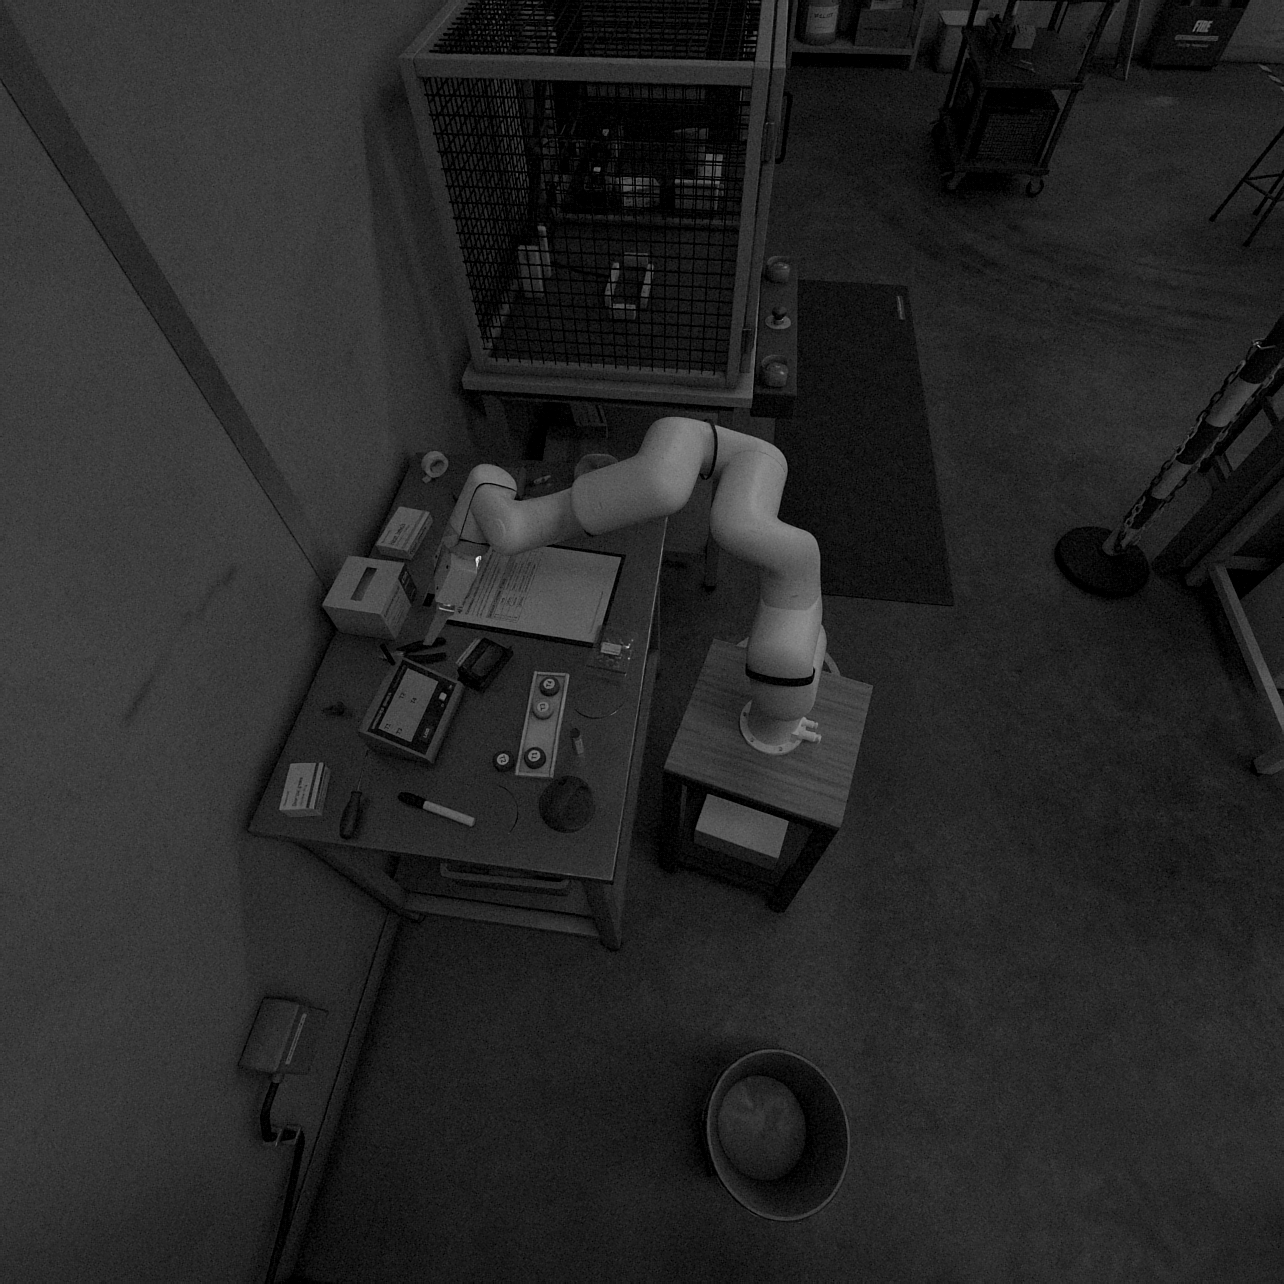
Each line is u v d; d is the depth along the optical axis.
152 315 0.859
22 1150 0.790
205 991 1.077
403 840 1.100
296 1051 1.230
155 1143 1.000
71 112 0.732
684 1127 1.540
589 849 1.088
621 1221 1.451
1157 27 4.748
